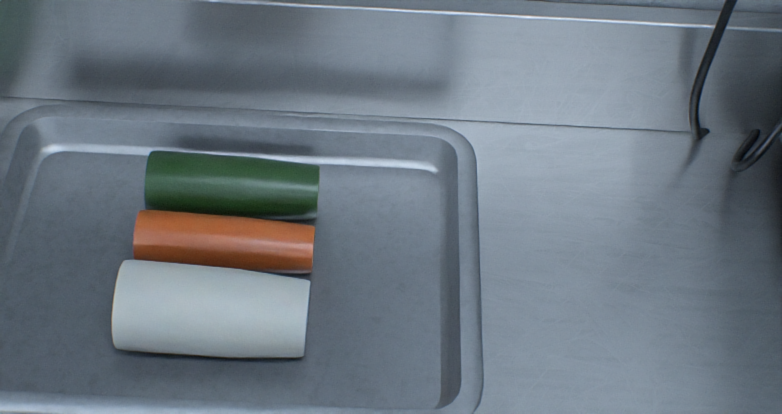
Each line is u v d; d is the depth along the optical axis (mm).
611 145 831
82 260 740
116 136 797
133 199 775
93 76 815
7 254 739
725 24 736
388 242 761
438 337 715
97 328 708
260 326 665
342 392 686
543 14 767
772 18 775
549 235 774
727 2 728
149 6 766
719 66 793
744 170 821
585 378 703
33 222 758
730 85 806
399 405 683
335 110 835
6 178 752
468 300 706
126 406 648
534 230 776
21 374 684
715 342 725
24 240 748
